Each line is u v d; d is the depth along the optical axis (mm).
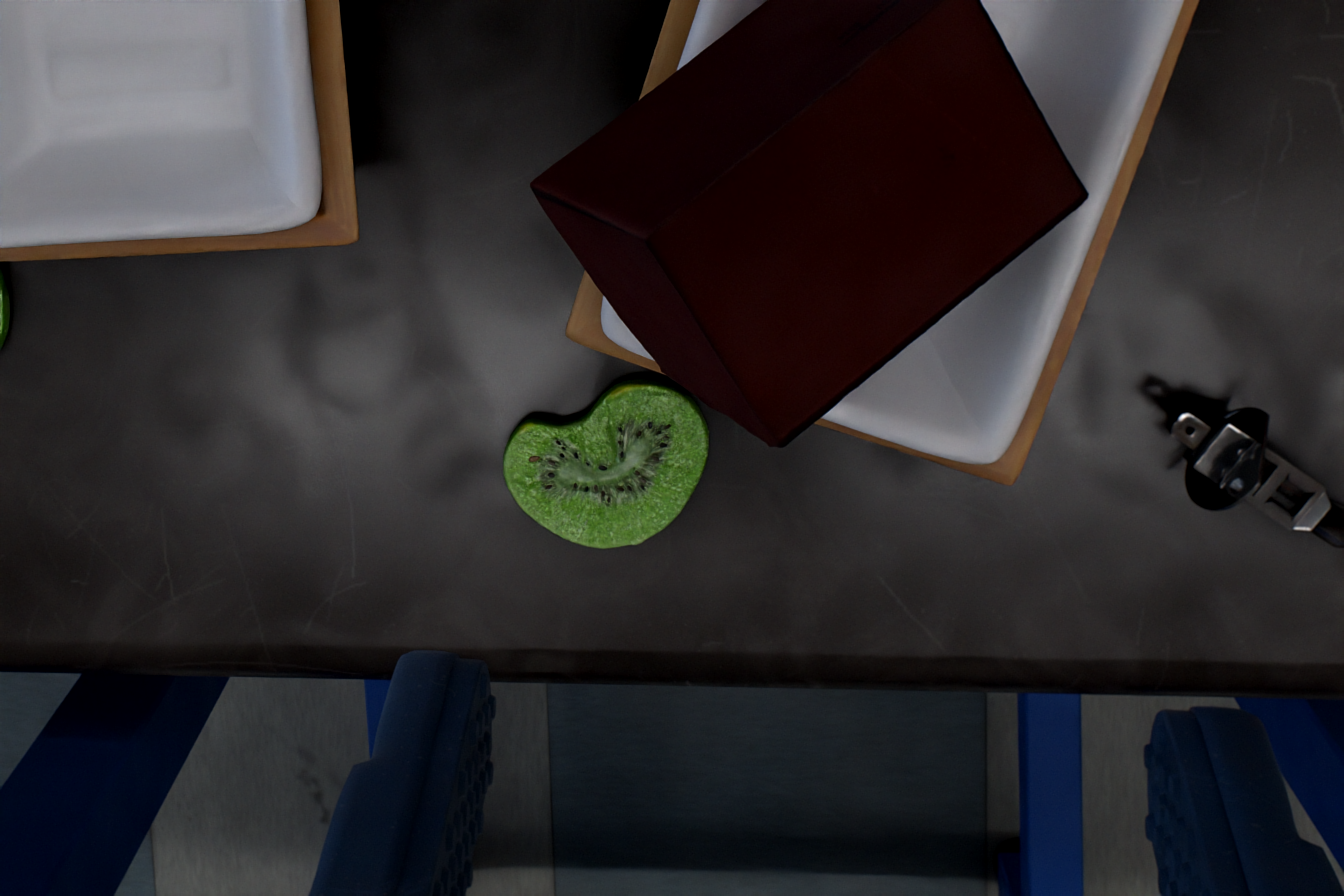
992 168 346
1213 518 428
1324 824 592
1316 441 422
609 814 1379
